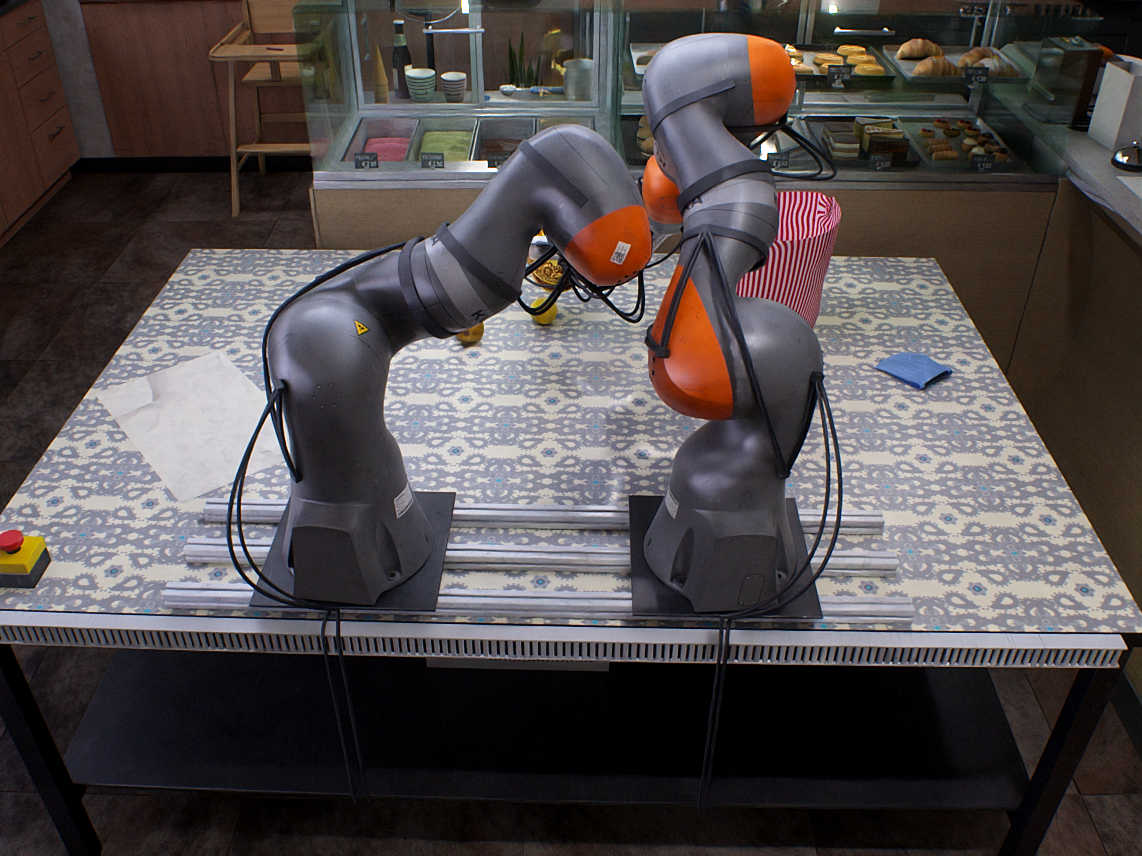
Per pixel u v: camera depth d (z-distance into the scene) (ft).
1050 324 9.349
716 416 4.714
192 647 5.282
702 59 4.823
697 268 4.677
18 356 12.161
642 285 5.704
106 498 6.046
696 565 5.120
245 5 14.917
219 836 7.011
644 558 5.455
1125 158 8.086
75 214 15.528
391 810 7.192
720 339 4.547
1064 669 8.217
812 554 4.517
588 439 6.529
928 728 6.808
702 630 5.211
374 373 4.661
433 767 6.572
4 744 7.612
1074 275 9.063
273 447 6.453
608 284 4.632
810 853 6.913
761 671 7.222
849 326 7.692
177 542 5.732
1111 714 7.841
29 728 5.922
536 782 6.482
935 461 6.338
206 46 15.707
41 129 15.246
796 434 4.831
